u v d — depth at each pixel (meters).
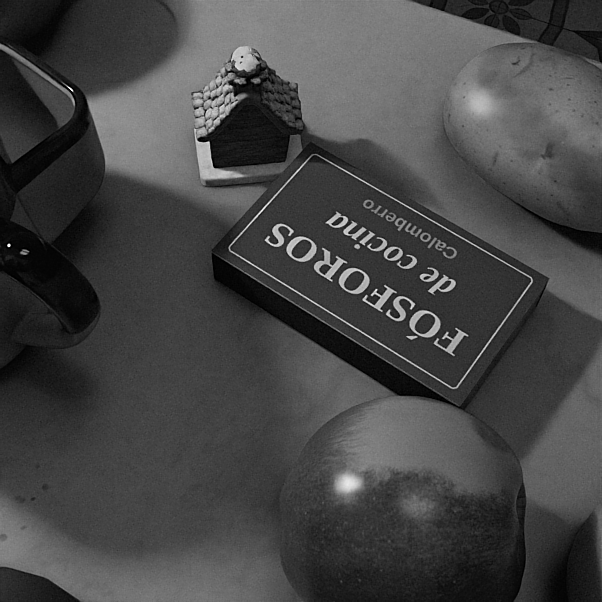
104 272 0.413
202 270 0.414
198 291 0.410
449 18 0.483
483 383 0.393
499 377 0.394
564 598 0.354
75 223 0.424
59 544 0.360
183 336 0.400
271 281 0.387
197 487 0.371
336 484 0.296
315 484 0.301
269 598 0.352
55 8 0.450
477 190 0.436
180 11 0.482
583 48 1.704
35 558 0.357
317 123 0.451
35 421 0.382
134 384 0.390
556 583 0.356
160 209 0.428
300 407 0.386
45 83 0.375
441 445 0.299
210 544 0.361
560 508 0.369
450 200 0.433
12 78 0.393
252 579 0.355
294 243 0.395
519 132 0.393
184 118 0.451
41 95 0.388
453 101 0.411
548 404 0.389
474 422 0.316
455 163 0.442
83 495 0.368
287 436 0.381
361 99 0.458
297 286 0.386
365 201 0.405
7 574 0.348
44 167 0.354
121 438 0.379
